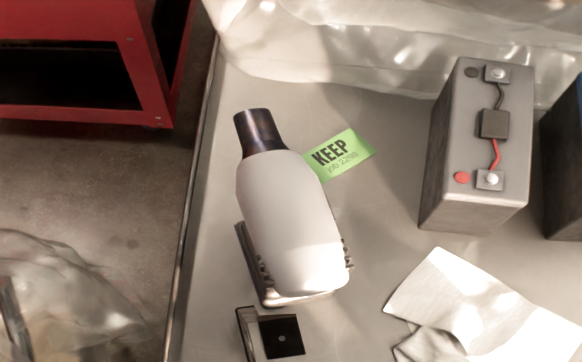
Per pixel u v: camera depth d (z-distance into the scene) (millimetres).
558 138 874
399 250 899
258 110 715
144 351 1719
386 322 872
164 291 1764
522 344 856
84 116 1680
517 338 859
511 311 873
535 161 938
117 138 1882
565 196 841
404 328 870
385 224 909
